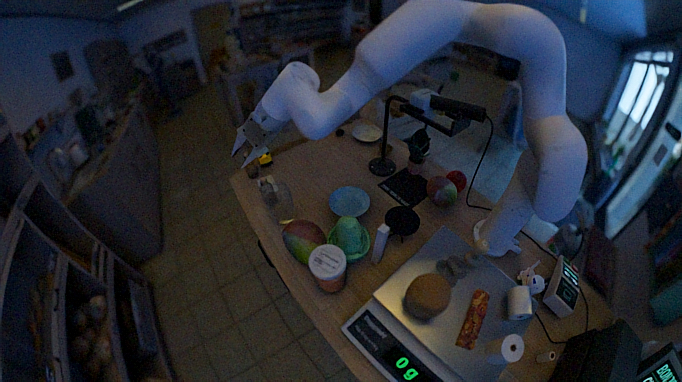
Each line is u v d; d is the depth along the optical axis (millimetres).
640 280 467
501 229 469
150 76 2366
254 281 1390
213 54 5505
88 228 868
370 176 739
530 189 339
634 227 748
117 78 1970
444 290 318
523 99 286
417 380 300
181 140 2722
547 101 240
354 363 371
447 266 389
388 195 681
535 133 272
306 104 346
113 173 1015
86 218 835
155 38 2943
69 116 903
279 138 2559
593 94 3018
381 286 394
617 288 664
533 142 279
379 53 267
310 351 1093
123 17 1988
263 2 3913
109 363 449
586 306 362
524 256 512
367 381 344
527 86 255
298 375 988
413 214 549
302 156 817
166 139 2804
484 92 3857
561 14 2411
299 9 4564
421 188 697
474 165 2202
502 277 385
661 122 558
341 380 976
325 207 651
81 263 653
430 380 291
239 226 1702
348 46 6332
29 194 271
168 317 1123
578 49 2777
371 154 819
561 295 337
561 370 251
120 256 1168
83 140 1157
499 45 216
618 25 1022
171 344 993
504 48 213
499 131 2589
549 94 230
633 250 662
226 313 1215
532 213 401
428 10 210
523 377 294
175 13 2890
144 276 1309
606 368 131
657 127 625
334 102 373
